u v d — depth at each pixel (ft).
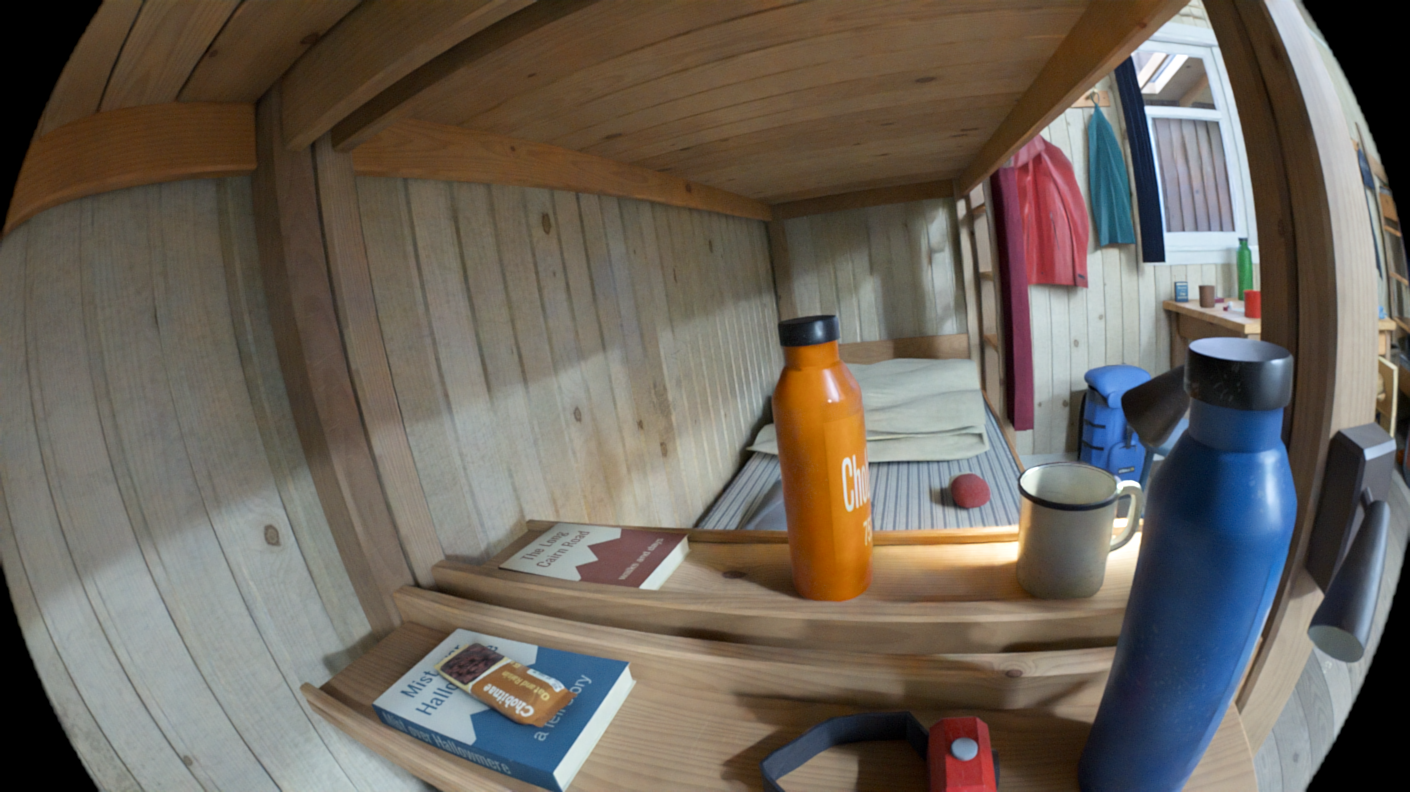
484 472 2.439
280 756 1.250
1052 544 1.130
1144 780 0.504
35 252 0.570
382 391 1.635
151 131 0.874
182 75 0.827
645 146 3.180
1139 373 5.321
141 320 1.032
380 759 1.640
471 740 0.962
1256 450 0.409
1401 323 2.670
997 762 0.686
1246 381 0.400
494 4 0.896
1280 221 0.598
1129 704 0.546
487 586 1.637
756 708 1.066
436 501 2.150
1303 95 0.372
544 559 1.779
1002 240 4.941
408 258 2.092
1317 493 0.539
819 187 6.206
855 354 7.601
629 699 1.149
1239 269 4.889
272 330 1.426
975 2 1.465
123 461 0.972
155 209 1.050
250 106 1.201
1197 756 0.462
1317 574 0.500
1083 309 6.388
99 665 0.698
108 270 0.898
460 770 0.902
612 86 2.059
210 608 1.171
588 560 1.735
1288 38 0.333
